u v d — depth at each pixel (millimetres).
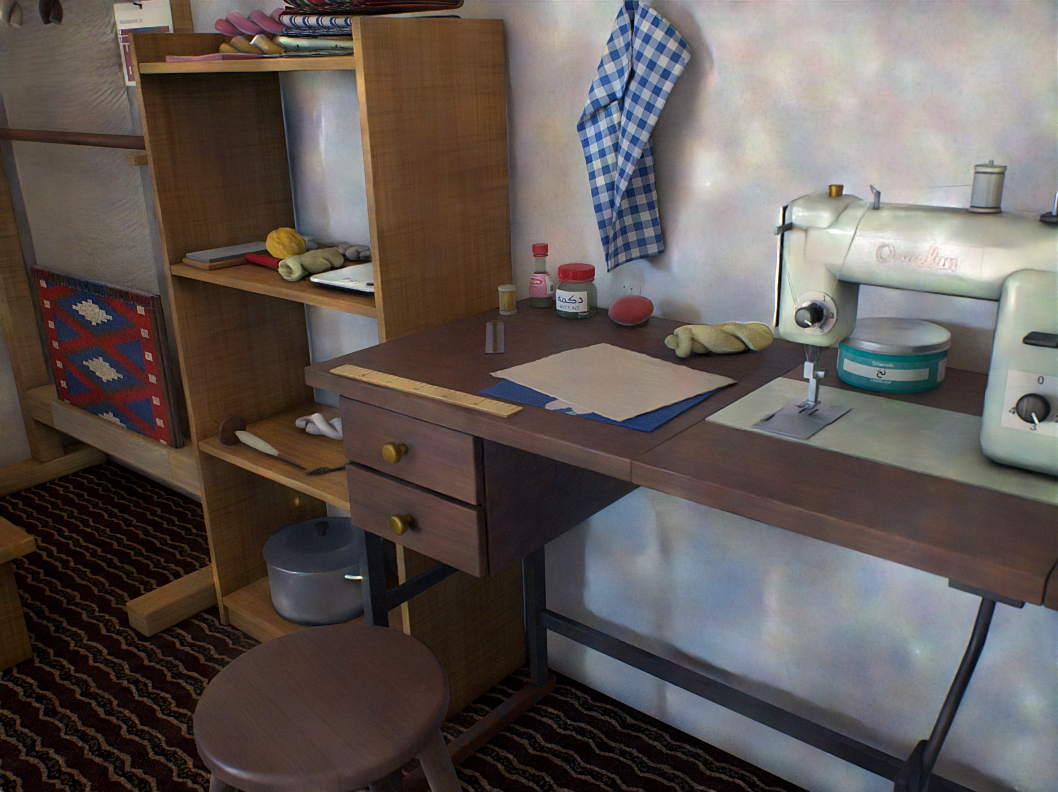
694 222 1410
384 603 1427
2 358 2761
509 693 1824
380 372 1236
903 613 1367
